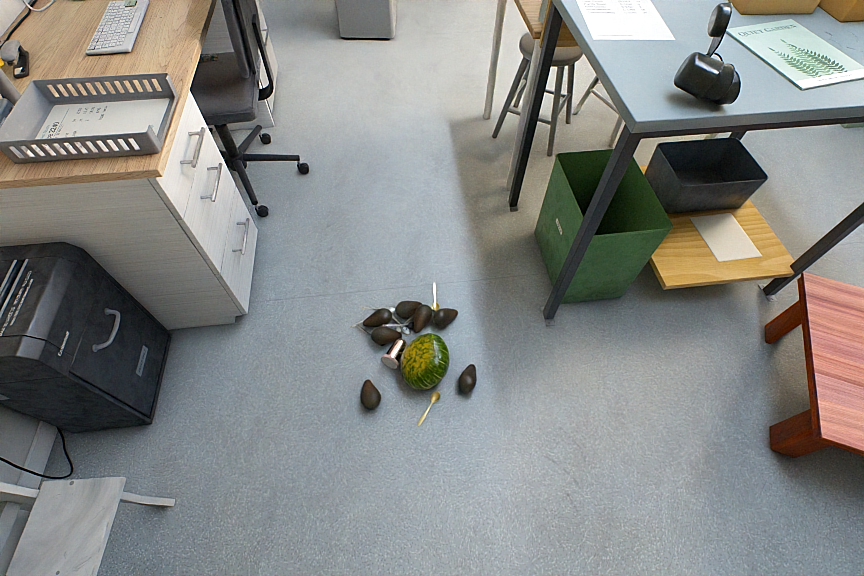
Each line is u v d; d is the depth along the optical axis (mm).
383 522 1293
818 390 1253
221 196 1481
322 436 1429
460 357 1592
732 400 1516
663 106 942
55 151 1031
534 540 1273
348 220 1954
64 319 1101
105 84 1158
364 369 1561
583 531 1288
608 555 1255
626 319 1690
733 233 1722
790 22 1145
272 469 1371
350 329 1649
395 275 1790
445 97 2481
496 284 1772
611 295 1717
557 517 1307
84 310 1174
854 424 1200
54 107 1164
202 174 1345
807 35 1108
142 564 1227
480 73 2622
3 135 1025
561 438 1436
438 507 1318
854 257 1876
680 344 1633
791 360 1603
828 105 952
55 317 1074
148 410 1420
